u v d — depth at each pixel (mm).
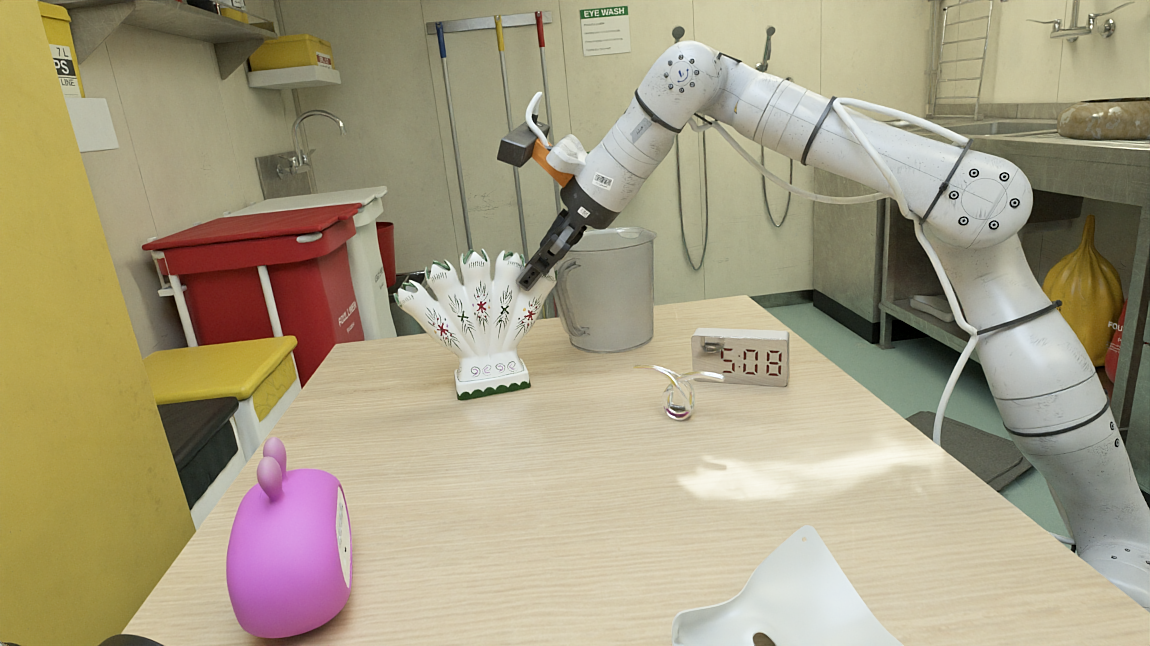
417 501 641
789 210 3301
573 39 2981
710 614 440
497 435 757
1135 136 1659
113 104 1599
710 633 437
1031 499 1721
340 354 1081
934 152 618
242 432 1334
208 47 2153
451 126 2982
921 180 621
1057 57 2380
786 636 430
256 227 1659
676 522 571
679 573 509
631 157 742
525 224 3204
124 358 804
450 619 485
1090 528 667
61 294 707
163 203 1780
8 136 654
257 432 1353
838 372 831
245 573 441
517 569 531
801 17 3040
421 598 509
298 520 467
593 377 891
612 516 588
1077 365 610
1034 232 2416
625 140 737
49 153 711
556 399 836
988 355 657
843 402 752
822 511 565
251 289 1657
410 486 668
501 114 3047
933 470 606
